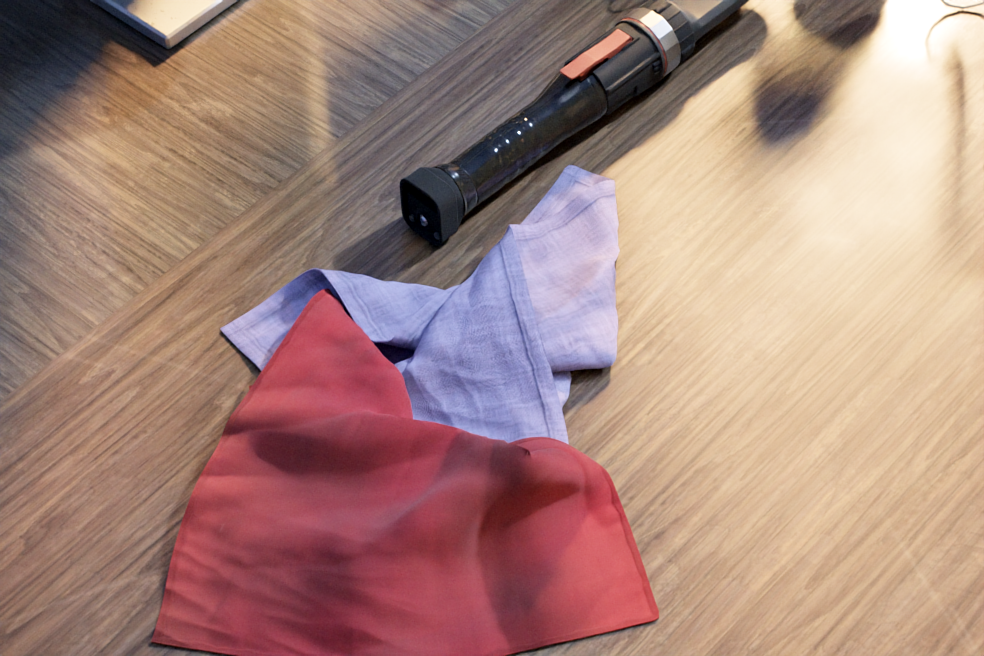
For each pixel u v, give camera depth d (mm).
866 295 1086
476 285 1055
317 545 974
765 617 968
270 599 973
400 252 1110
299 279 1087
